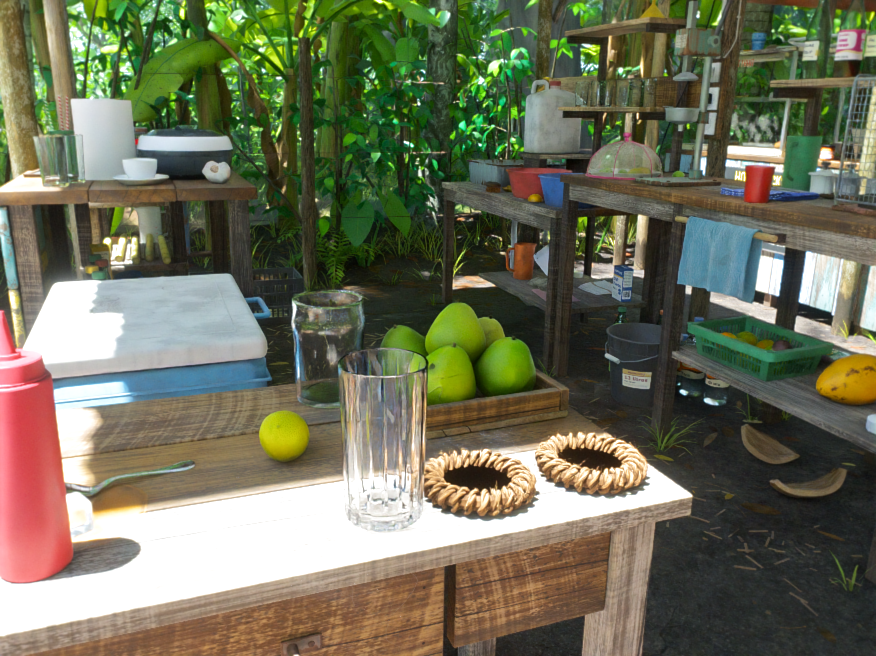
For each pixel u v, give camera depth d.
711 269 2.171
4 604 0.551
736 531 2.053
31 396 0.544
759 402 2.961
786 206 2.082
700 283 2.237
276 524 0.661
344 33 7.658
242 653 0.609
